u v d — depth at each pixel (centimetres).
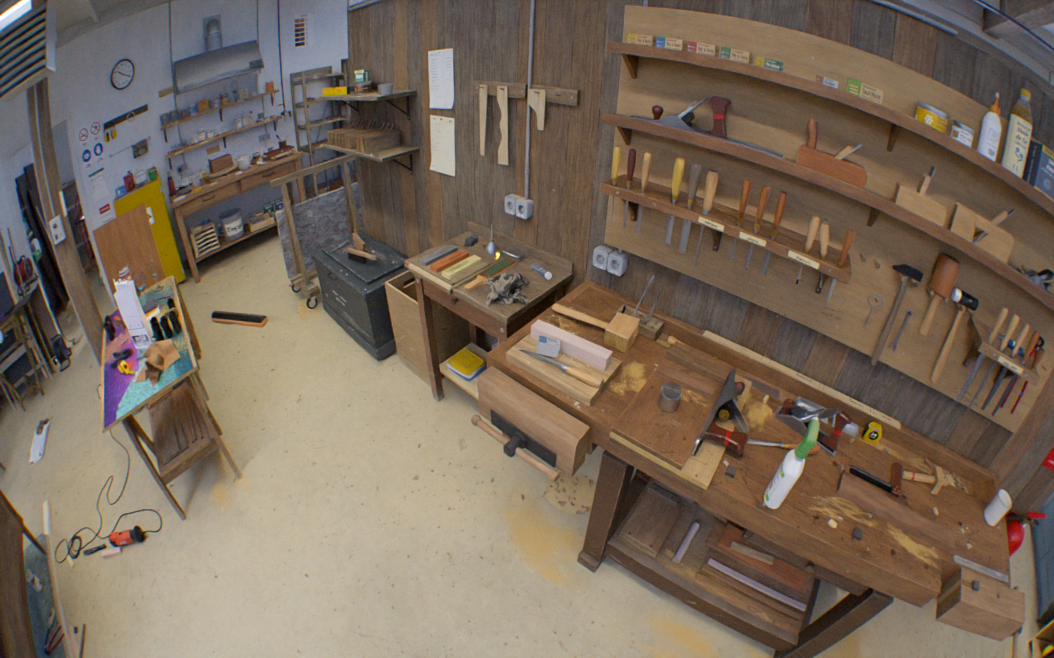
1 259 111.0
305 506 164.7
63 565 71.8
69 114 157.7
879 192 94.4
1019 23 86.9
